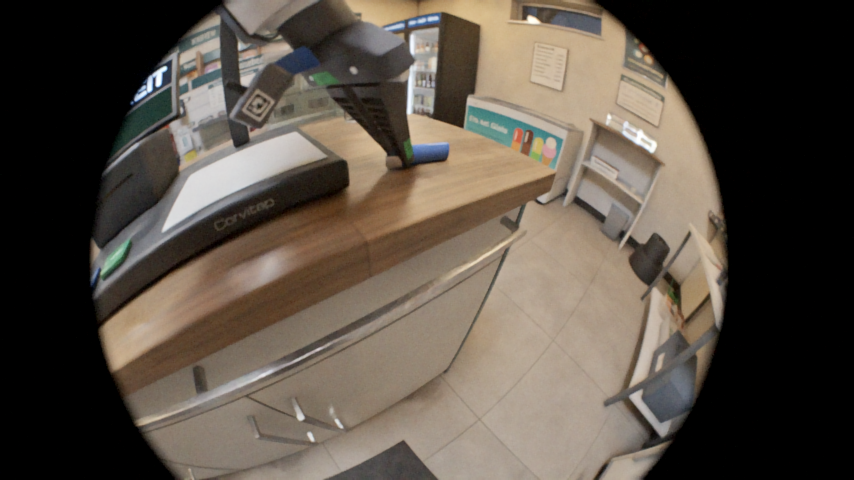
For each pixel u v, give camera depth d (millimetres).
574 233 1766
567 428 701
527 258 1499
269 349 203
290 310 152
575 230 1802
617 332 1044
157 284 115
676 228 1132
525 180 251
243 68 927
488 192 218
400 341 388
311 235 162
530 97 2029
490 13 1586
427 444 726
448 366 873
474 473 620
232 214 144
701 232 830
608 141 1507
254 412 258
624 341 989
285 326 200
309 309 208
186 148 940
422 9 2212
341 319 248
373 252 170
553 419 751
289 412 325
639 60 655
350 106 189
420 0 2087
